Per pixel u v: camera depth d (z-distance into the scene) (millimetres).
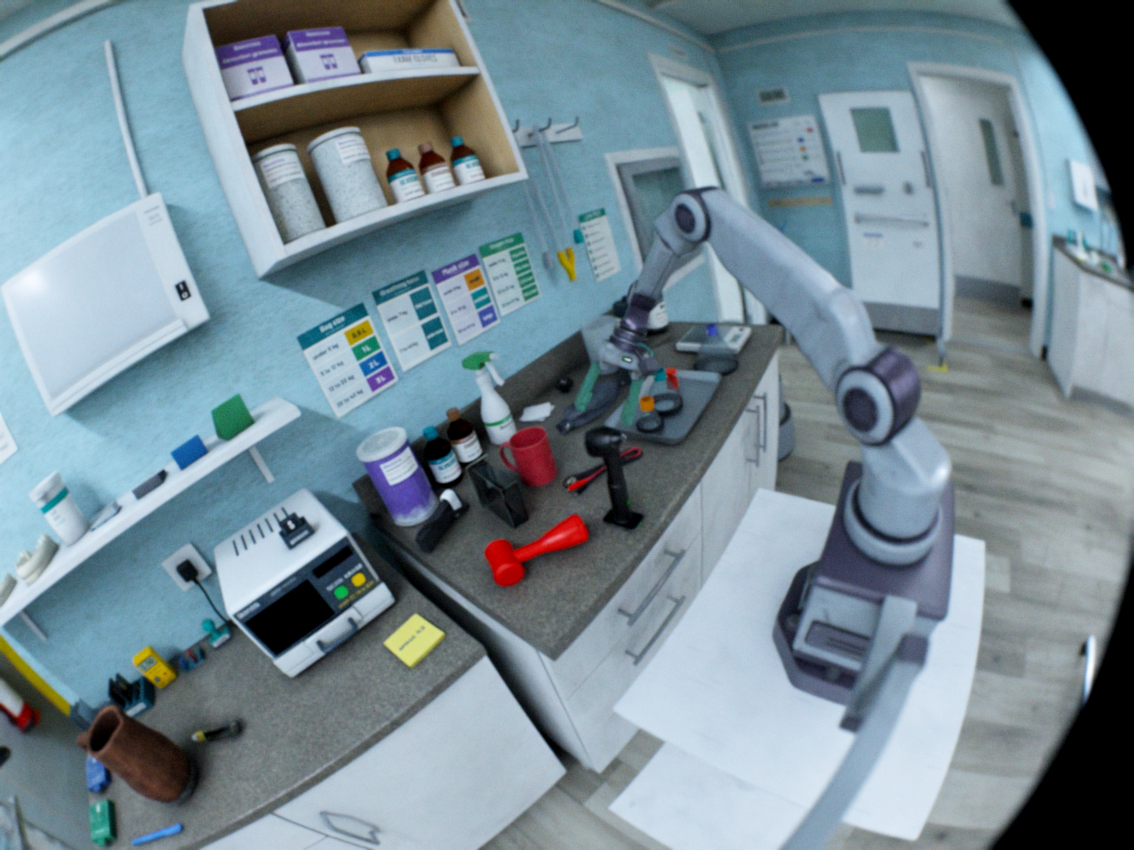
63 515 486
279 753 464
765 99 2005
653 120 1529
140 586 666
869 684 170
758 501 651
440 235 993
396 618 678
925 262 1508
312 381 862
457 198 828
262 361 791
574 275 1194
